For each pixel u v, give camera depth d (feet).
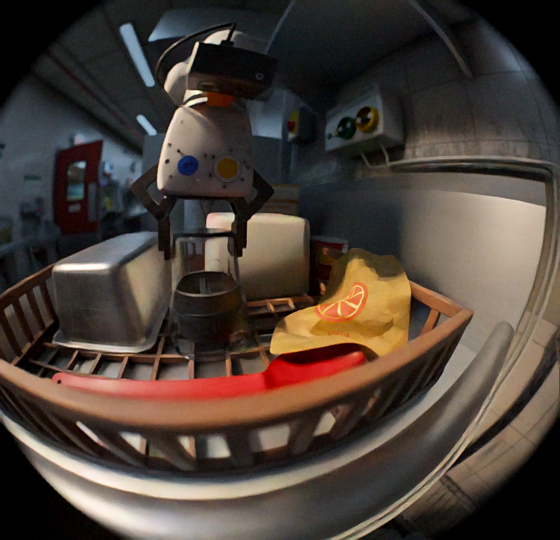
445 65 0.479
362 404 0.256
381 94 0.908
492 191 0.503
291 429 0.253
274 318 0.931
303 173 2.819
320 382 0.227
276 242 1.052
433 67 0.575
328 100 1.752
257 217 0.999
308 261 1.177
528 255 0.344
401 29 0.478
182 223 2.717
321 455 0.310
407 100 0.932
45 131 2.326
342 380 0.229
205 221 1.886
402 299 0.567
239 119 0.543
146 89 5.029
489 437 0.268
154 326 0.706
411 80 0.809
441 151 0.831
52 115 2.268
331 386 0.219
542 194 0.239
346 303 0.680
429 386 0.430
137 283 0.637
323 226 2.048
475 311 0.615
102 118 5.916
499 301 0.489
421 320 0.935
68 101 2.774
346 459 0.289
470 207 0.628
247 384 0.459
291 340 0.600
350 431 0.317
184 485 0.187
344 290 0.899
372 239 1.370
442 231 0.813
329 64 1.237
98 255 0.578
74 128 4.173
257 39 1.895
